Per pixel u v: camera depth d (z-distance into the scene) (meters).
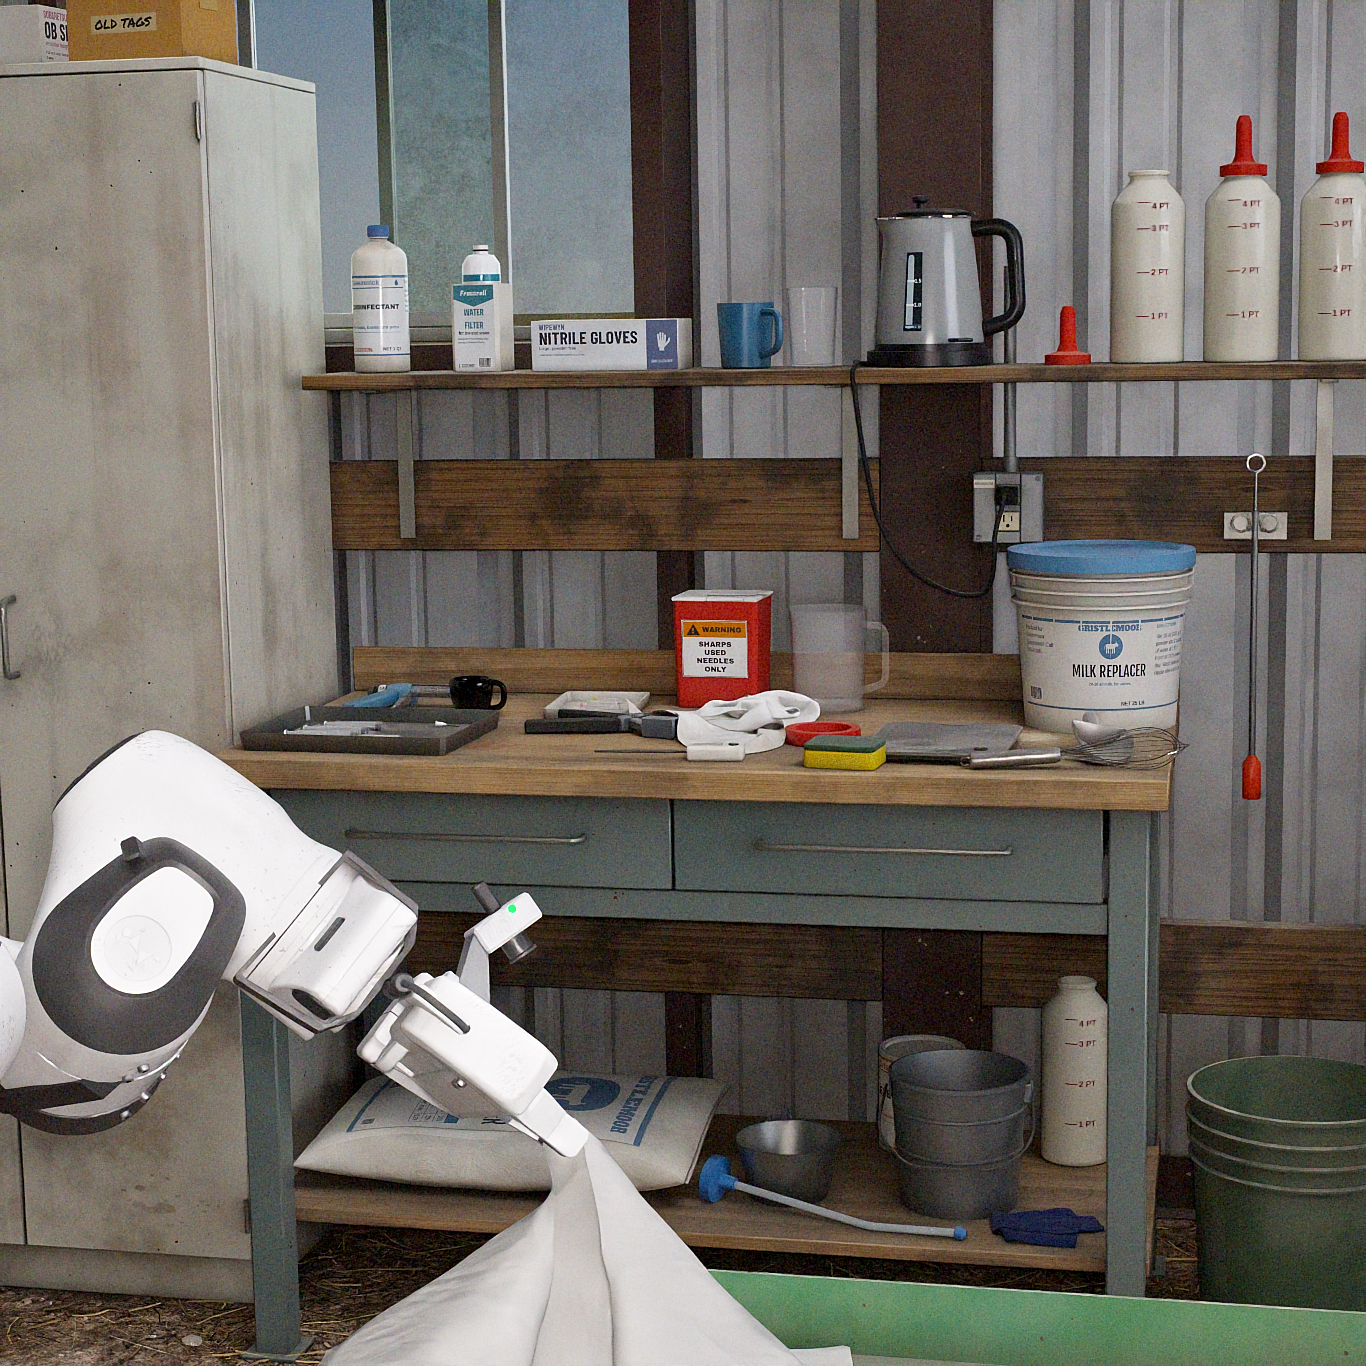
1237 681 3.916
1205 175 3.808
